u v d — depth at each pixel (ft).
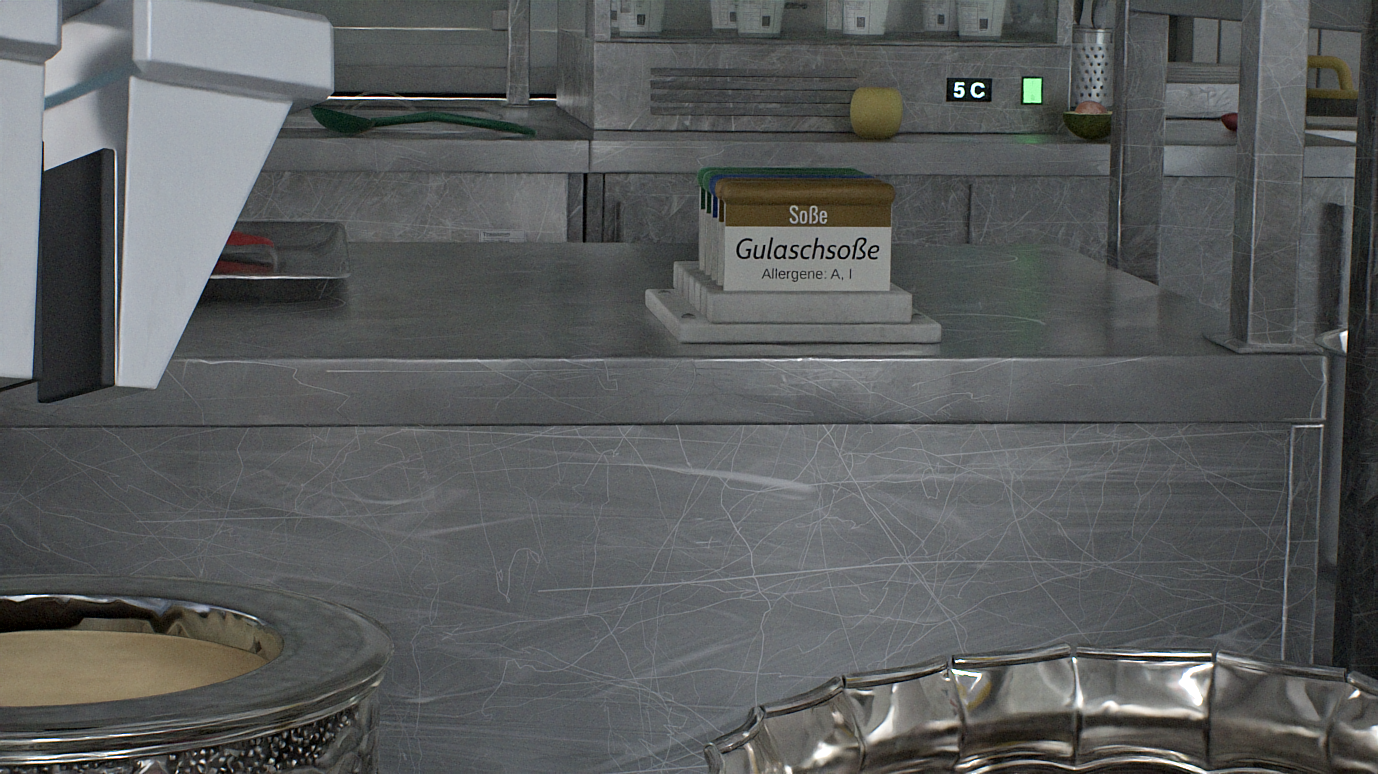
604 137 11.866
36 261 1.264
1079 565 5.814
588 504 5.678
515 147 11.691
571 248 7.583
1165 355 5.770
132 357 1.290
